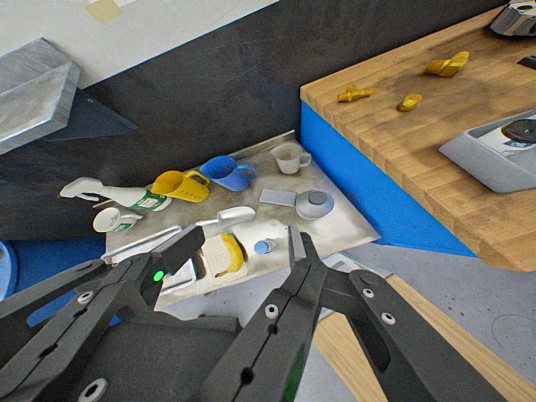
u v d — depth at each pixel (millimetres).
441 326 397
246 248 478
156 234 533
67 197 379
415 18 353
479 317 895
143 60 278
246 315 1143
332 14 300
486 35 344
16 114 196
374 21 333
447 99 300
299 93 448
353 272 54
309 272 55
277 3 263
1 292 445
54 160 409
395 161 273
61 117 180
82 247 645
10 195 473
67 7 206
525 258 189
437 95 309
